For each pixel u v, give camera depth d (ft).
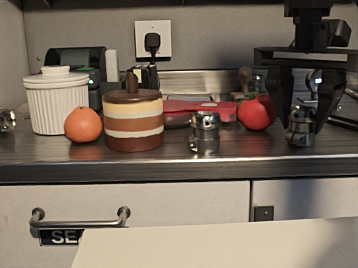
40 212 1.683
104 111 1.723
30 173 1.609
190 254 0.928
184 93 3.131
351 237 0.976
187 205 1.689
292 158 1.598
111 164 1.599
